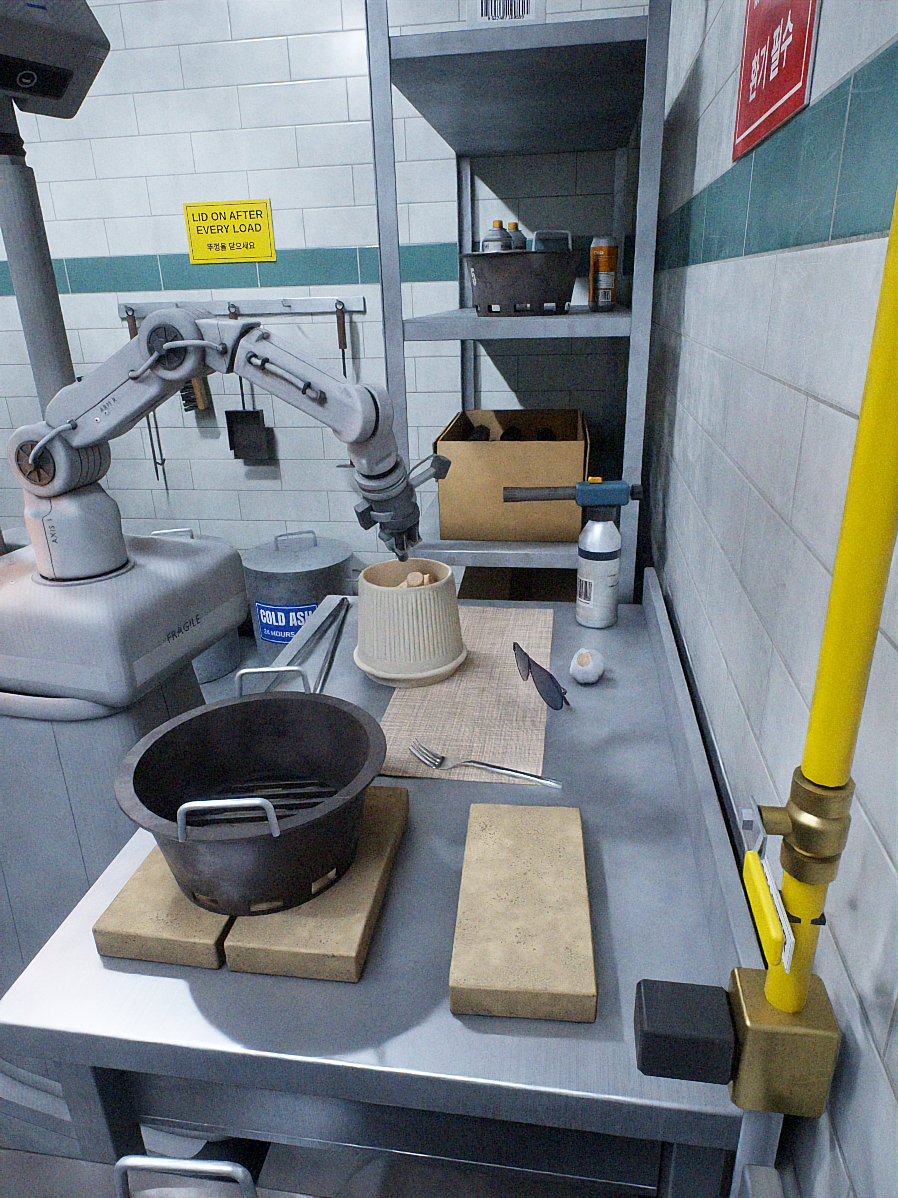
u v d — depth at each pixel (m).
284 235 2.184
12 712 0.962
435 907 0.715
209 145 2.127
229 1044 0.590
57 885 1.057
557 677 1.129
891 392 0.307
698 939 0.671
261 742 0.812
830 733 0.366
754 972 0.457
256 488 2.483
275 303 2.246
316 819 0.618
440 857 0.778
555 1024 0.598
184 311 0.826
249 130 2.098
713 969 0.641
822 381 0.533
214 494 2.513
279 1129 0.691
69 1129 1.186
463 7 1.921
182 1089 0.691
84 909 0.726
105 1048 0.607
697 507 1.042
